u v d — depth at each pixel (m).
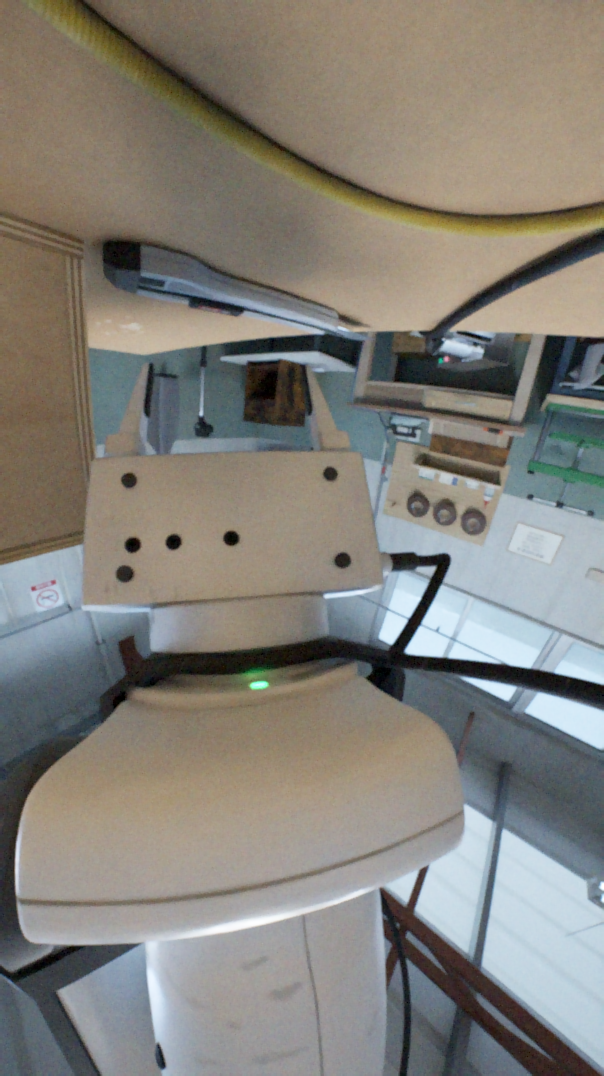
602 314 0.118
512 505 1.900
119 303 0.201
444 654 2.597
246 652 0.088
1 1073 0.810
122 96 0.052
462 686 2.541
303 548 0.114
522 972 1.202
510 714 2.298
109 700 0.080
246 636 0.086
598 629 1.703
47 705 2.254
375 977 0.068
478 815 1.989
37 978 0.090
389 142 0.059
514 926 1.383
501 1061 0.935
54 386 0.128
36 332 0.114
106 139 0.063
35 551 0.146
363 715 0.051
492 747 2.377
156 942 0.068
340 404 2.531
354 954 0.065
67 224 0.101
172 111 0.056
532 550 1.876
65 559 2.068
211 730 0.050
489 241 0.090
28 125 0.057
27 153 0.066
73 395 0.136
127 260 0.118
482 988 0.937
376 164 0.067
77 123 0.058
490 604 2.142
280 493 0.118
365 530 0.120
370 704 0.057
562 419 1.584
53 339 0.120
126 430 0.126
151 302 0.199
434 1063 0.943
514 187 0.065
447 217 0.080
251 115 0.056
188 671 0.079
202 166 0.073
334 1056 0.053
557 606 1.845
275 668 0.083
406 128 0.055
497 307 0.140
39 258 0.104
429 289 0.137
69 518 0.155
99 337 0.320
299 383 2.263
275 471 0.120
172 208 0.093
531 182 0.062
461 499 2.101
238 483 0.116
